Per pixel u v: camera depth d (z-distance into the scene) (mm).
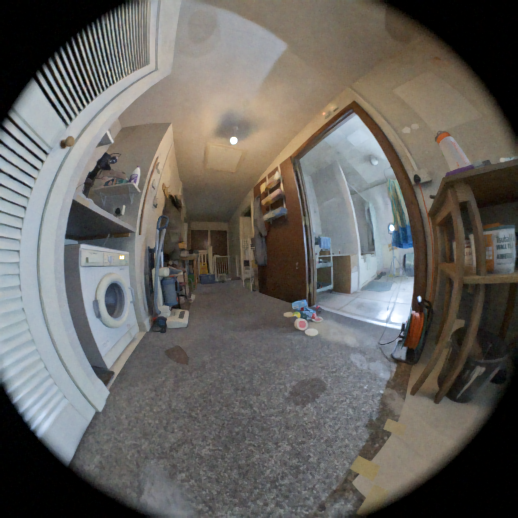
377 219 2224
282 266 1577
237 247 4033
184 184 2230
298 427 143
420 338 179
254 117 963
